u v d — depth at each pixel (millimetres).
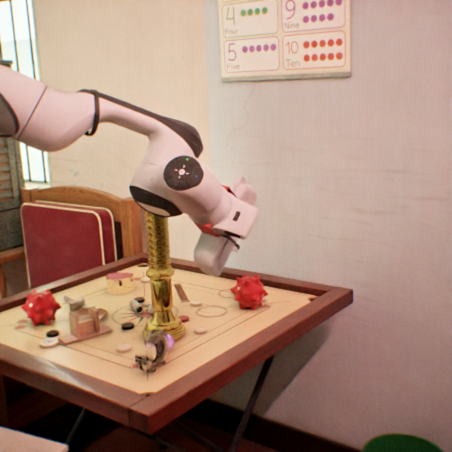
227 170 1974
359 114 1672
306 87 1750
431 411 1718
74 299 1689
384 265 1716
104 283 1898
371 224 1715
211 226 1209
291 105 1790
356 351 1823
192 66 1976
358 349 1818
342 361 1859
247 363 1325
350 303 1690
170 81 2042
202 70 1955
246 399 2119
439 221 1600
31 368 1299
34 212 2351
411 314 1697
